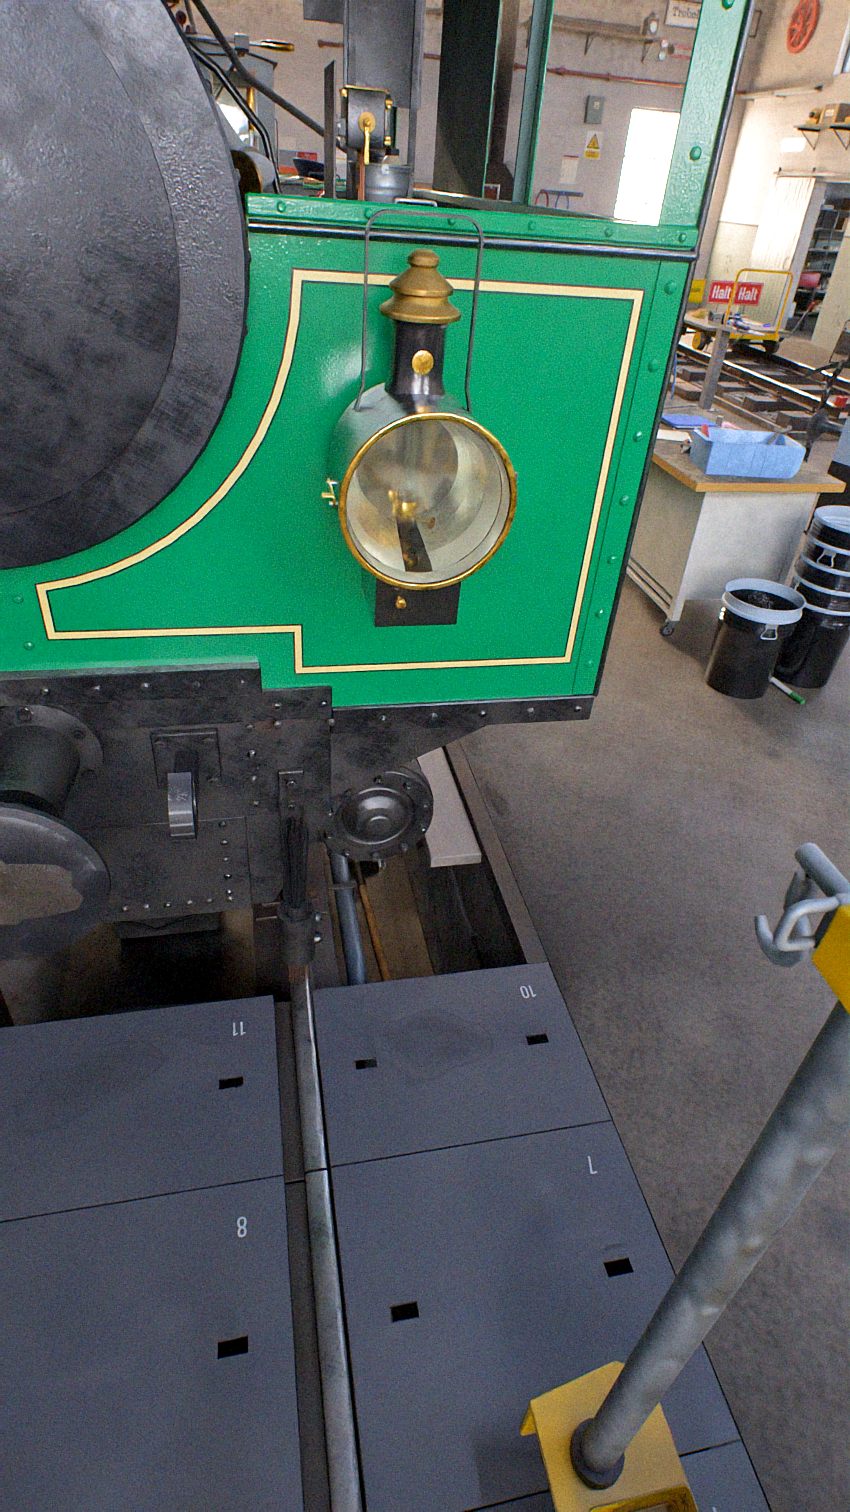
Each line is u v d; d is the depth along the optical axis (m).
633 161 14.838
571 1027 2.108
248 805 1.895
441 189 2.969
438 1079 1.960
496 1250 1.655
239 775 1.839
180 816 1.558
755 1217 0.738
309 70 13.072
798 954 0.679
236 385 1.365
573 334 1.426
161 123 1.071
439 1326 1.538
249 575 1.566
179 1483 1.330
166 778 1.779
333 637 1.681
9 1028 1.991
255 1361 1.473
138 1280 1.566
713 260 15.805
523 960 2.303
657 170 14.999
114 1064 1.932
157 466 1.321
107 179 1.068
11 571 1.470
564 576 1.707
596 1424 1.147
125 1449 1.360
